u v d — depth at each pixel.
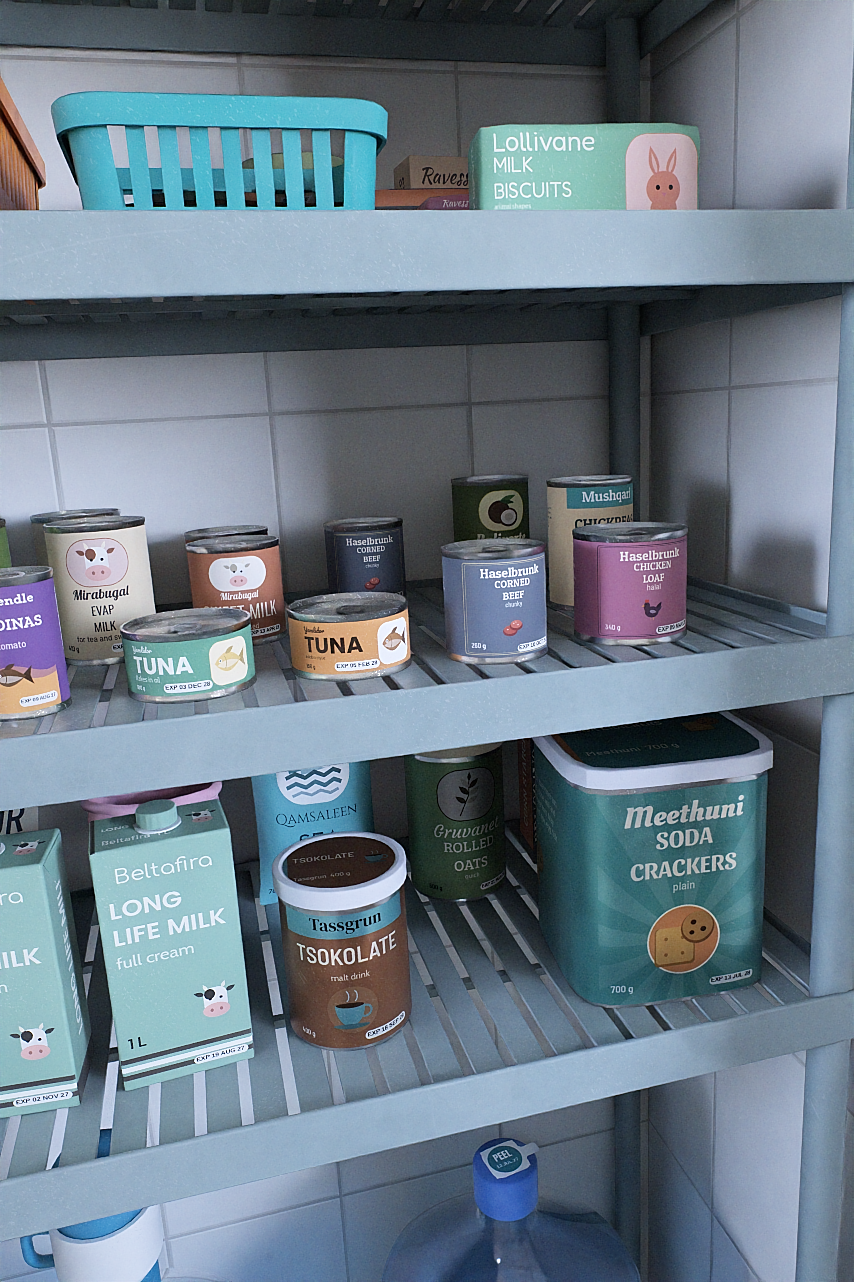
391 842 0.721
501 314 0.916
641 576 0.660
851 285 0.598
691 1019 0.698
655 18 0.842
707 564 0.914
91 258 0.473
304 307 0.748
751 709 0.867
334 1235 1.113
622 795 0.673
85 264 0.473
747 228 0.557
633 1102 1.130
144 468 0.876
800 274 0.571
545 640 0.662
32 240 0.465
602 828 0.681
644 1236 1.236
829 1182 0.747
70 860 0.938
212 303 0.730
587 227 0.533
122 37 0.787
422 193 0.731
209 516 0.900
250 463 0.899
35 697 0.575
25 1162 0.595
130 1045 0.647
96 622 0.694
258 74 0.830
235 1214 1.073
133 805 0.811
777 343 0.771
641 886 0.691
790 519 0.779
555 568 0.808
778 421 0.781
